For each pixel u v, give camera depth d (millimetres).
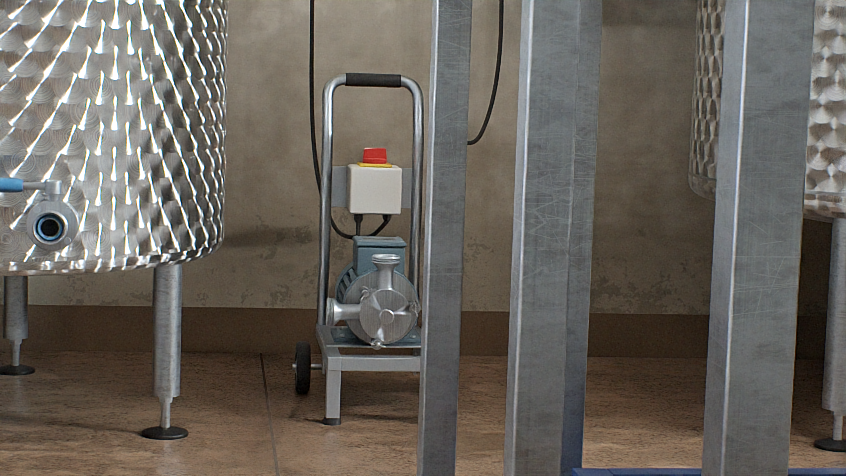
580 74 1440
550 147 971
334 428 2974
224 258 3655
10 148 2583
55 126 2606
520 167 982
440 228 1395
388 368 2990
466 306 3730
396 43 3646
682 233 3770
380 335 2997
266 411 3094
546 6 962
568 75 968
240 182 3640
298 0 3611
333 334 3138
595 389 3404
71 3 2596
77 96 2618
